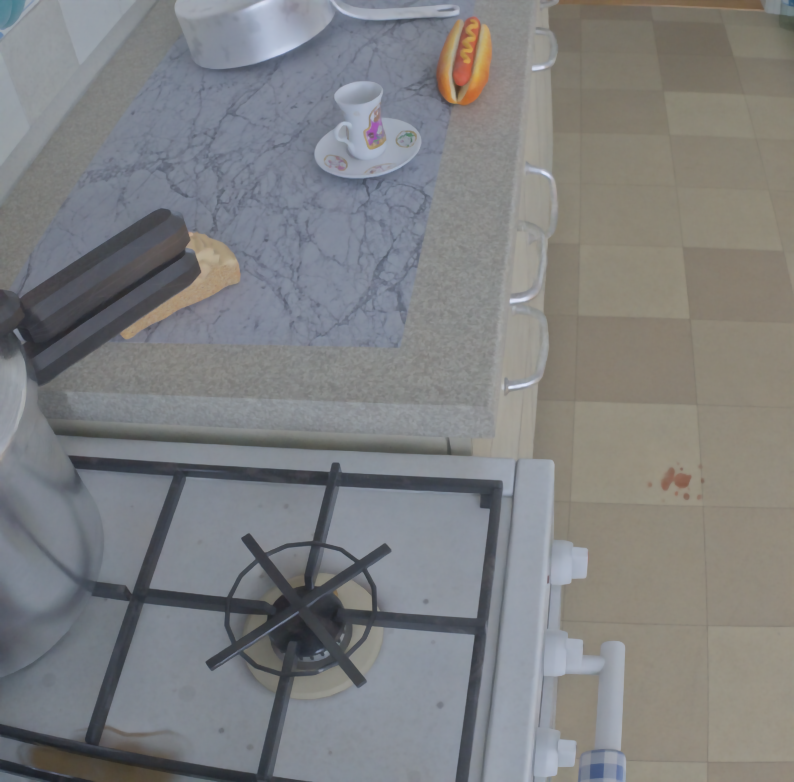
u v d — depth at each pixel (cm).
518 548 67.5
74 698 63.3
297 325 79.1
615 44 288.6
